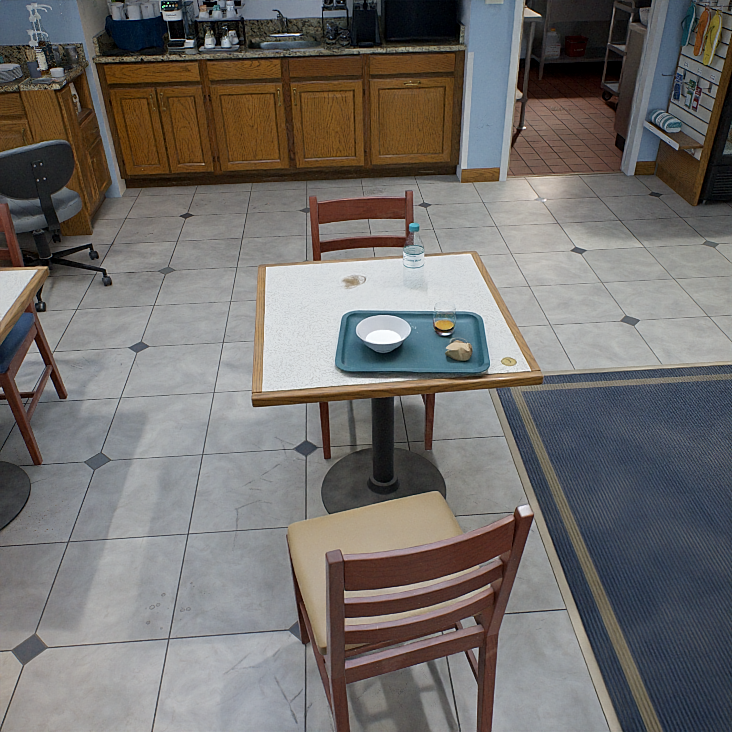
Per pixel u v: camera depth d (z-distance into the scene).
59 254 3.897
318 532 1.741
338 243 2.642
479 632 1.559
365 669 1.512
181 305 3.669
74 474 2.628
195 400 2.991
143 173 4.954
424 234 4.347
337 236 4.347
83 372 3.179
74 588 2.201
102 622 2.097
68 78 4.073
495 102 4.779
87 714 1.865
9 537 2.379
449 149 5.014
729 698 1.869
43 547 2.340
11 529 2.408
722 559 2.247
